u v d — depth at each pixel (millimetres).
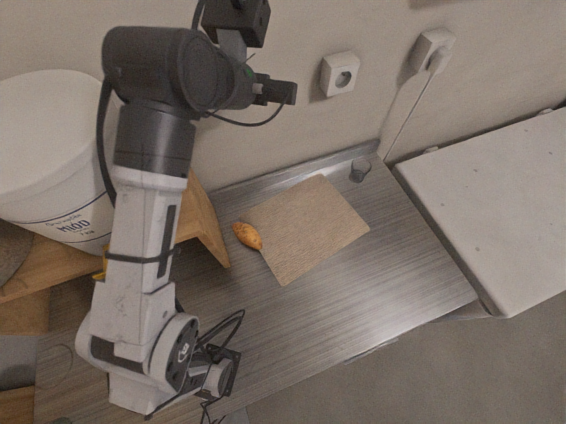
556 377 1261
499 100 911
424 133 917
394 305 632
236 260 692
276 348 592
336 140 758
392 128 813
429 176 824
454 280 658
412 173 830
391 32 510
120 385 247
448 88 739
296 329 610
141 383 242
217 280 668
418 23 515
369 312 625
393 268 675
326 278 666
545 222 741
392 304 633
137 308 201
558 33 705
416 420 1193
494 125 1081
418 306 630
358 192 788
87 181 276
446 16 525
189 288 659
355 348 589
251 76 291
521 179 813
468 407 1212
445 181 814
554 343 1332
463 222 745
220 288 658
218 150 616
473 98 836
